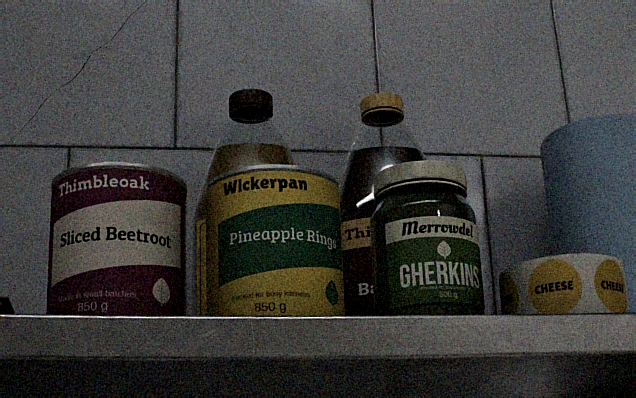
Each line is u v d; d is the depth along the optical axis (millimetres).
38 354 637
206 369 681
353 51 1065
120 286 691
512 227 1026
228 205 738
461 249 751
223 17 1055
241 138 1013
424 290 735
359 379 738
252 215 726
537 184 1046
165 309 704
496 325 691
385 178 782
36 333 641
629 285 853
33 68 1003
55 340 642
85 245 701
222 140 1009
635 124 903
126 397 778
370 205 892
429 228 750
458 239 753
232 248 725
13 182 961
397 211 762
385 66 1065
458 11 1102
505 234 1022
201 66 1032
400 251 750
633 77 1110
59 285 702
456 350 681
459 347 682
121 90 1010
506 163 1049
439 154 1042
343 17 1077
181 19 1047
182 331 657
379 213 776
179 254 733
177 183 747
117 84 1011
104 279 691
